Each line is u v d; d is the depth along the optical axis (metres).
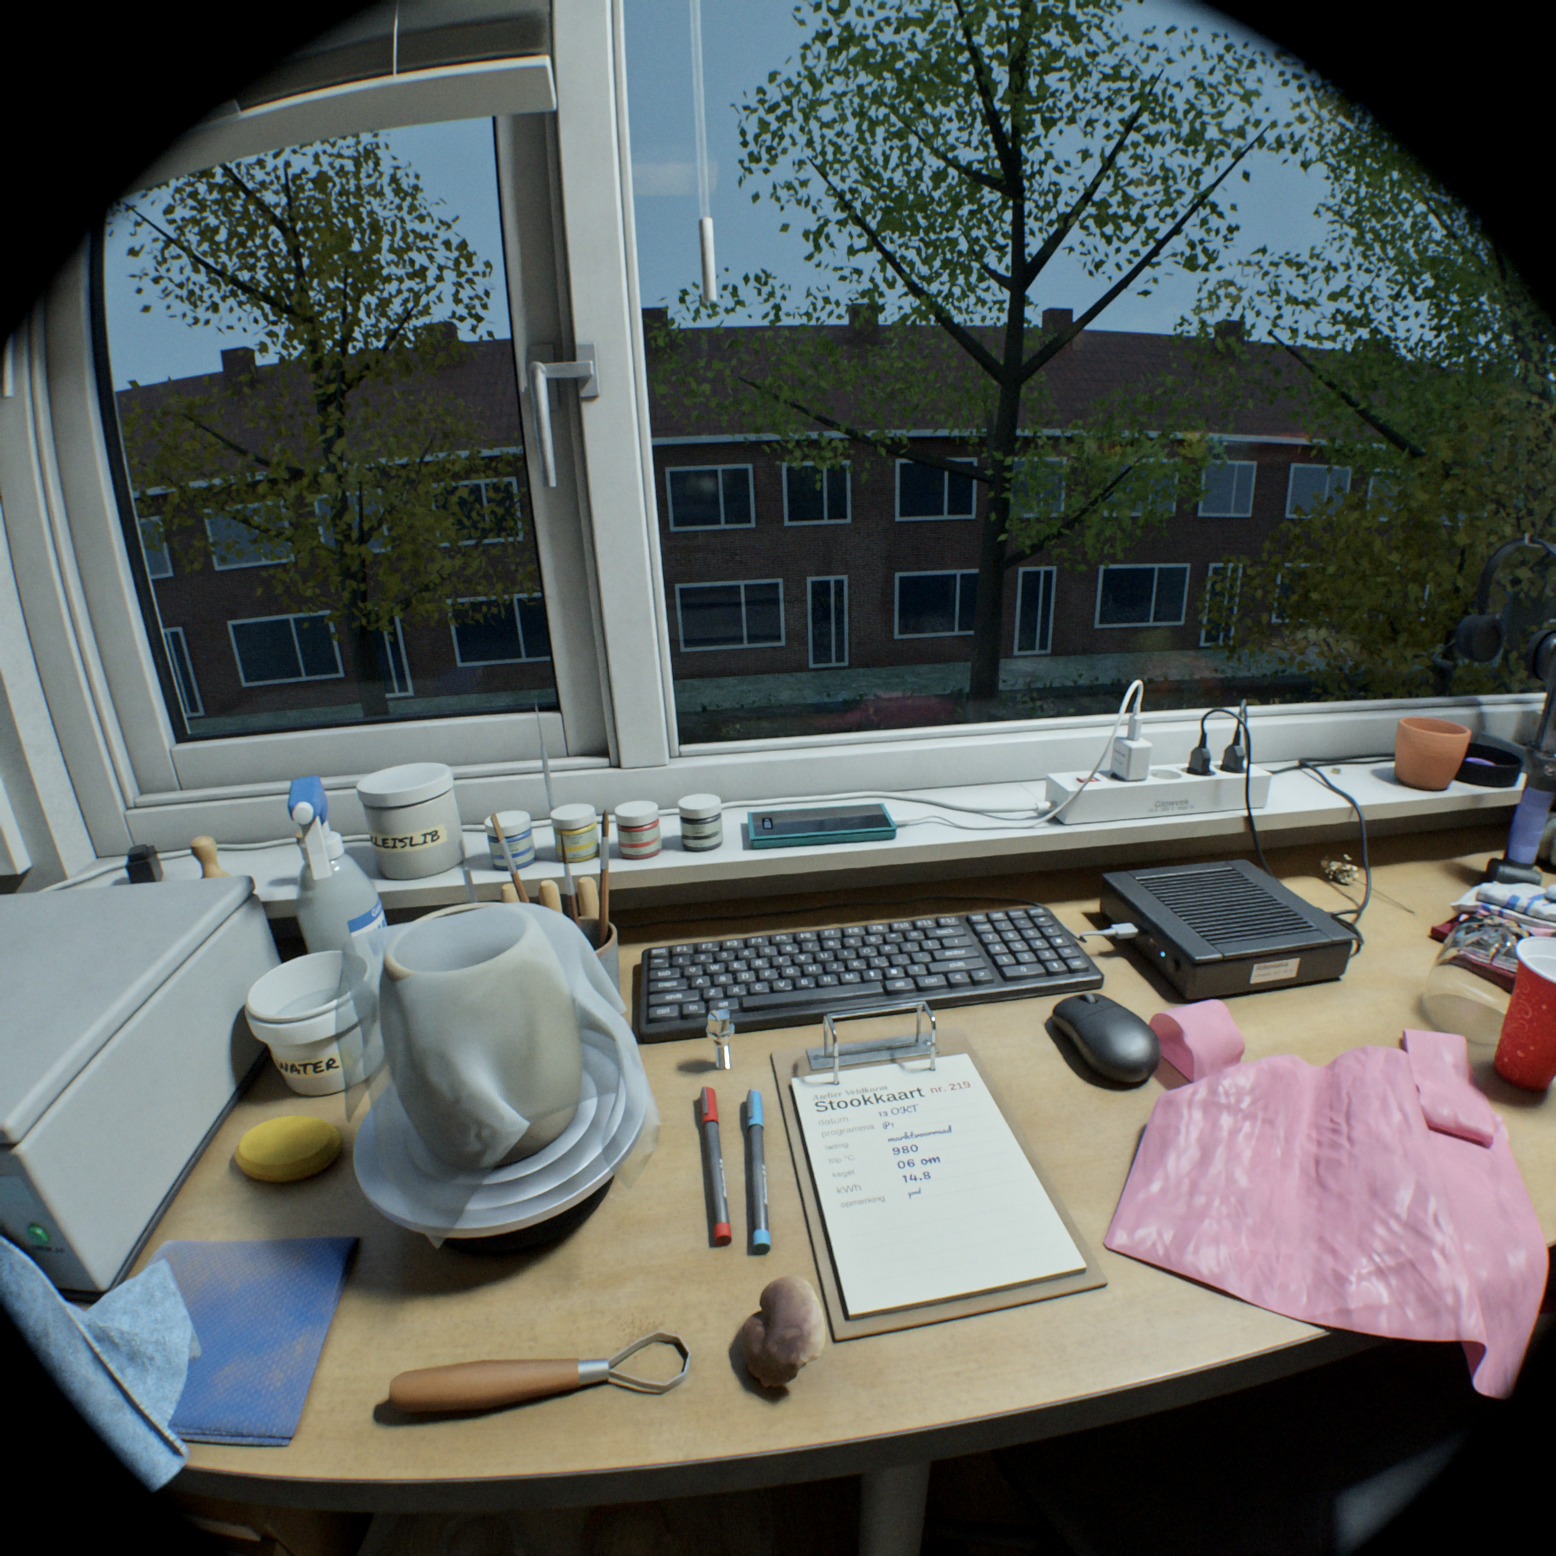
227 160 0.604
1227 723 1.010
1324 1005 0.698
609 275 0.735
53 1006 0.491
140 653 0.832
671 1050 0.688
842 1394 0.406
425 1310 0.456
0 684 0.742
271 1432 0.372
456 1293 0.468
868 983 0.735
